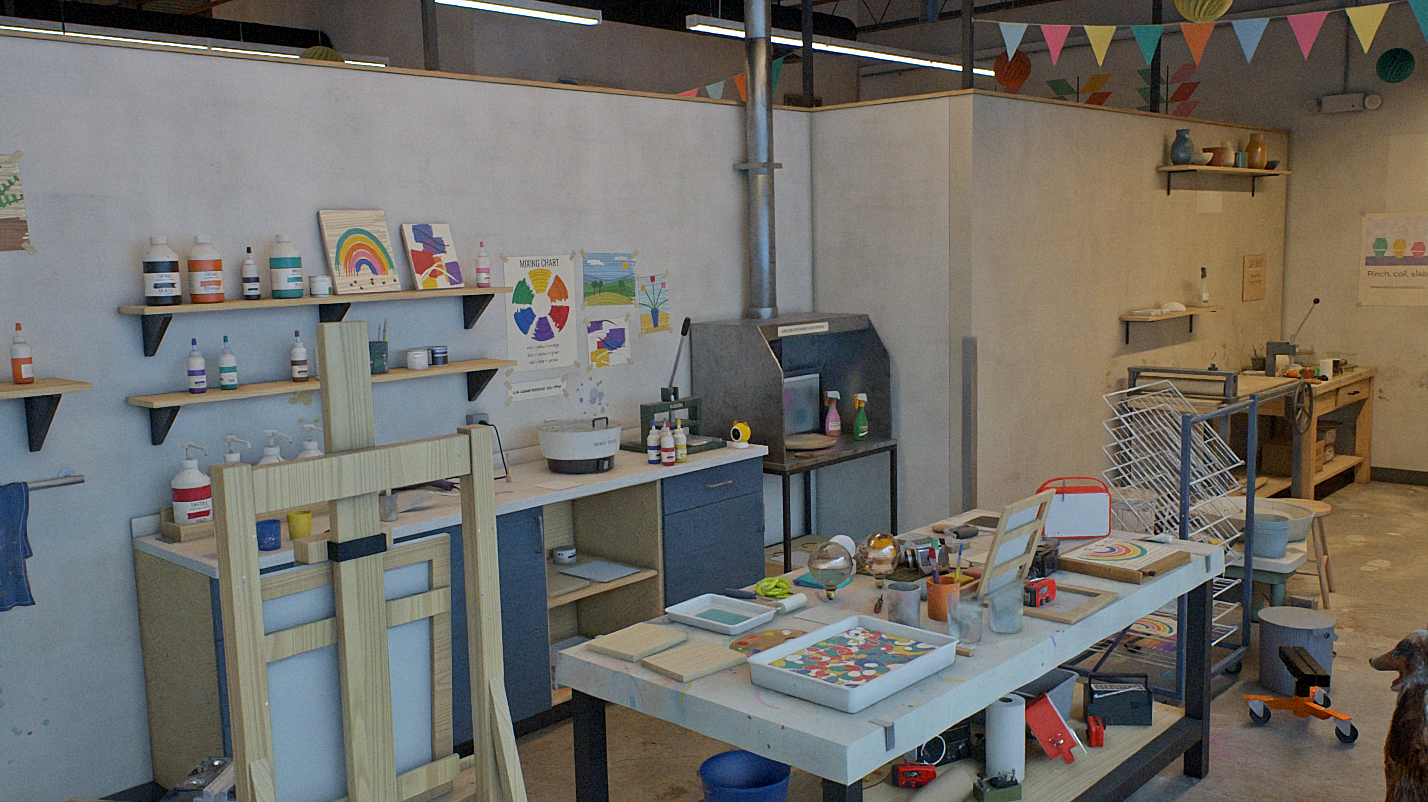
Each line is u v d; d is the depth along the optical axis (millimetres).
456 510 4066
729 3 8076
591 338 5147
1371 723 4354
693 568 4917
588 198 5082
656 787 3984
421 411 4556
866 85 10876
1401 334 8191
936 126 5628
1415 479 8231
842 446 5682
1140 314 6765
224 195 3950
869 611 3307
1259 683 4756
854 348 5942
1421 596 5805
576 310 5077
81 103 3618
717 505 4997
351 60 7832
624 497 4894
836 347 6017
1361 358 8374
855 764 2458
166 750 3814
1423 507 7596
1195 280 7504
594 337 5159
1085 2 9508
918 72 10496
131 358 3773
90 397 3693
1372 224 8232
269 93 4038
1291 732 4292
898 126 5769
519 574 4261
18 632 3594
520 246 4840
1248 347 8250
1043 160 6005
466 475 2152
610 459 4704
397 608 2130
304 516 3697
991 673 2848
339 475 1951
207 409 3959
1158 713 3982
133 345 3774
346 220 4242
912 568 3712
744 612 3312
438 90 4513
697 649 2984
